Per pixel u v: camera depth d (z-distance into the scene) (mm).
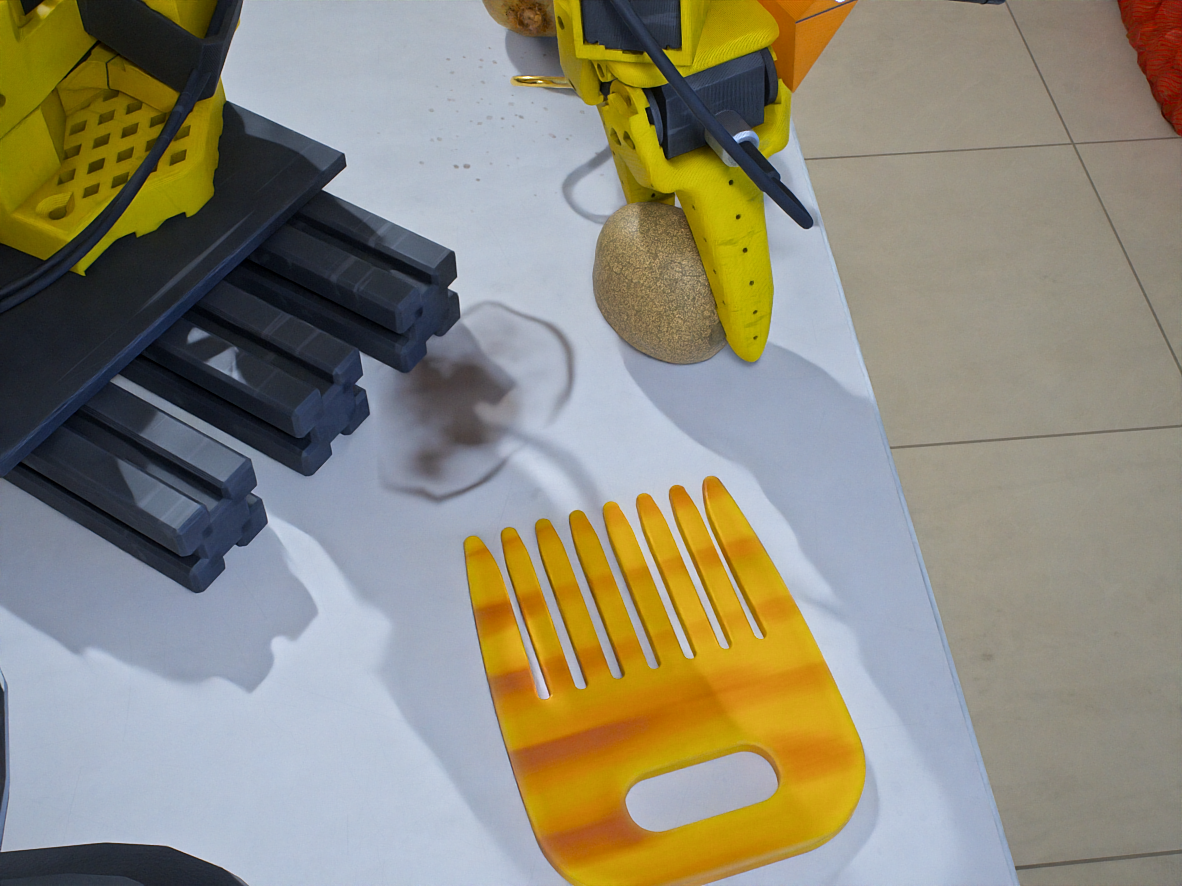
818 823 347
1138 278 1744
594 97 398
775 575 391
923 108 1937
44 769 359
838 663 382
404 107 520
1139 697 1390
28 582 392
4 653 379
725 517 403
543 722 363
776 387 441
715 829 346
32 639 381
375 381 439
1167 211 1819
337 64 535
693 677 371
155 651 380
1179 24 1852
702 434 429
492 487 415
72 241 392
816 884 344
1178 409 1617
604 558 394
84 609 387
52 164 414
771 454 425
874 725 370
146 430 386
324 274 425
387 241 433
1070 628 1437
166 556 383
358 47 541
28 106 396
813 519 410
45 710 369
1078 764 1345
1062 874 1279
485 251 475
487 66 536
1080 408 1615
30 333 399
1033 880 1275
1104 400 1623
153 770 359
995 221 1802
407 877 343
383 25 550
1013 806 1318
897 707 374
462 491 413
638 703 366
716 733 362
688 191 382
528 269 470
